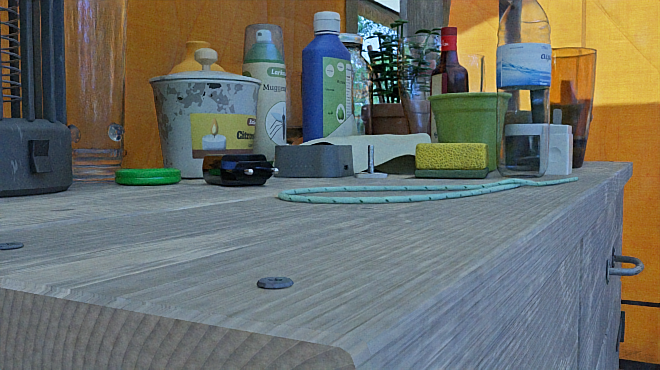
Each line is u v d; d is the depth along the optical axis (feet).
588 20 7.943
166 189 1.352
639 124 7.719
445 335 0.414
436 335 0.397
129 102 2.649
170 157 1.808
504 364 0.783
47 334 0.419
